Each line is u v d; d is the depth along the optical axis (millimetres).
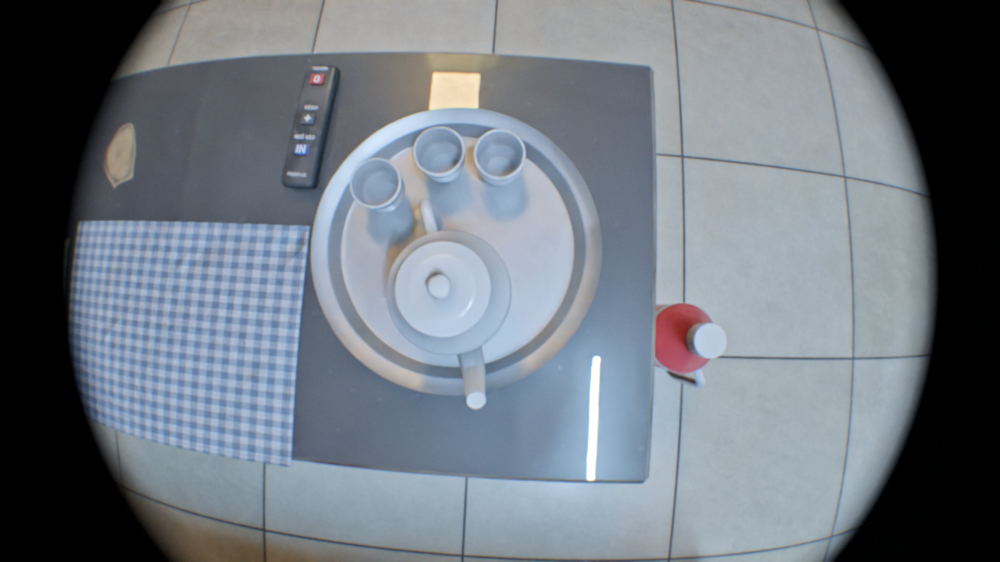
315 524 844
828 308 898
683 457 862
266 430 435
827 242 916
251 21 985
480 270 296
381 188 456
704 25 981
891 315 896
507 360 435
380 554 838
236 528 840
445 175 417
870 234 919
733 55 971
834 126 952
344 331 427
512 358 434
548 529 845
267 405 438
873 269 909
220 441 433
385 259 455
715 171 935
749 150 942
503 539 843
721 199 927
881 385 876
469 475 440
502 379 421
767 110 954
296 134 457
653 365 455
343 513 848
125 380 439
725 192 929
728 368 884
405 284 293
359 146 447
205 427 434
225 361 443
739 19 985
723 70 966
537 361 423
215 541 835
